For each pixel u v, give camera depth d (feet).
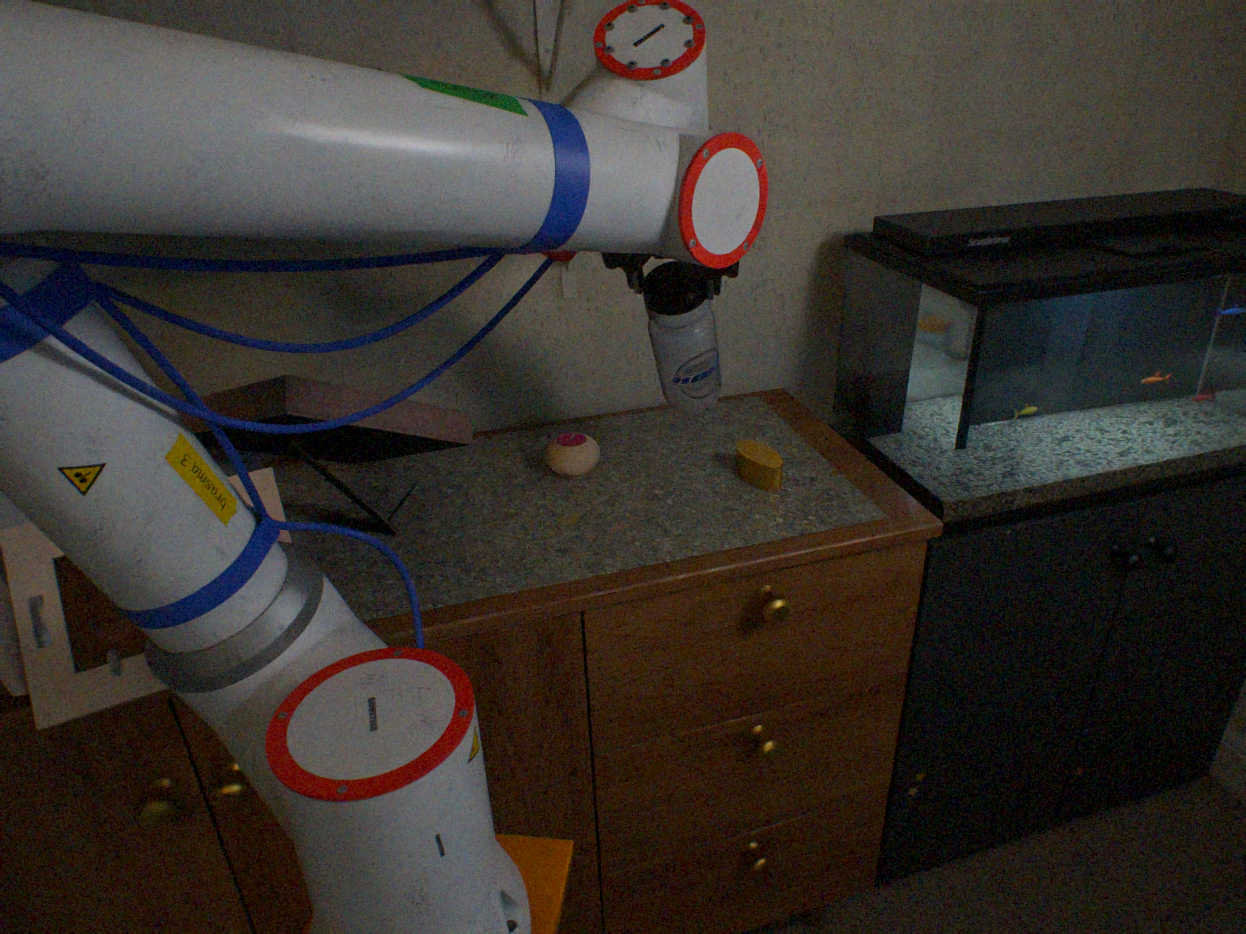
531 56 3.365
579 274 3.811
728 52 3.594
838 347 4.412
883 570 3.196
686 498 3.334
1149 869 4.698
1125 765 4.720
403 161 1.157
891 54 3.820
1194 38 4.273
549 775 3.118
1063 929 4.397
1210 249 3.428
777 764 3.492
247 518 1.685
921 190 4.165
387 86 1.161
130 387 1.435
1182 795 5.139
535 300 3.800
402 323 1.577
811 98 3.793
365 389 3.735
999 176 4.268
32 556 2.355
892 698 3.539
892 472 3.855
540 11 3.292
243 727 1.693
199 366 3.480
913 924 4.434
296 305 3.495
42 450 1.342
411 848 1.506
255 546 1.681
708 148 1.548
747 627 3.105
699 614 3.005
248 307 3.441
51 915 2.704
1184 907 4.494
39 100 0.859
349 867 1.493
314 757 1.490
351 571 2.921
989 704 4.084
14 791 2.477
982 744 4.209
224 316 3.428
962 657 3.867
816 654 3.281
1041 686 4.153
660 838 3.465
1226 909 4.481
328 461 3.668
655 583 2.851
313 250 3.424
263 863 2.880
